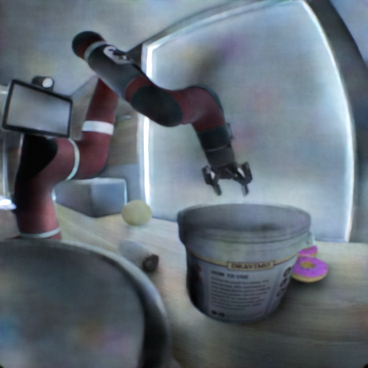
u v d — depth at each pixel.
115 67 0.330
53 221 0.445
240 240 0.203
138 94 0.327
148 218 0.826
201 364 0.151
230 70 0.749
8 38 0.582
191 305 0.295
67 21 0.661
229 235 0.209
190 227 0.248
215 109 0.410
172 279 0.395
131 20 0.786
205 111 0.398
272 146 0.678
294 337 0.171
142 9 0.698
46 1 0.436
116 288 0.098
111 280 0.107
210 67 0.808
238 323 0.229
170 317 0.259
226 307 0.231
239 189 0.771
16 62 0.876
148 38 0.994
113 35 0.911
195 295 0.276
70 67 1.208
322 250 0.458
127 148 1.110
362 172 0.437
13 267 0.094
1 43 0.590
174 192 0.981
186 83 0.899
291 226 0.204
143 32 0.924
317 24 0.439
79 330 0.055
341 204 0.523
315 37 0.486
